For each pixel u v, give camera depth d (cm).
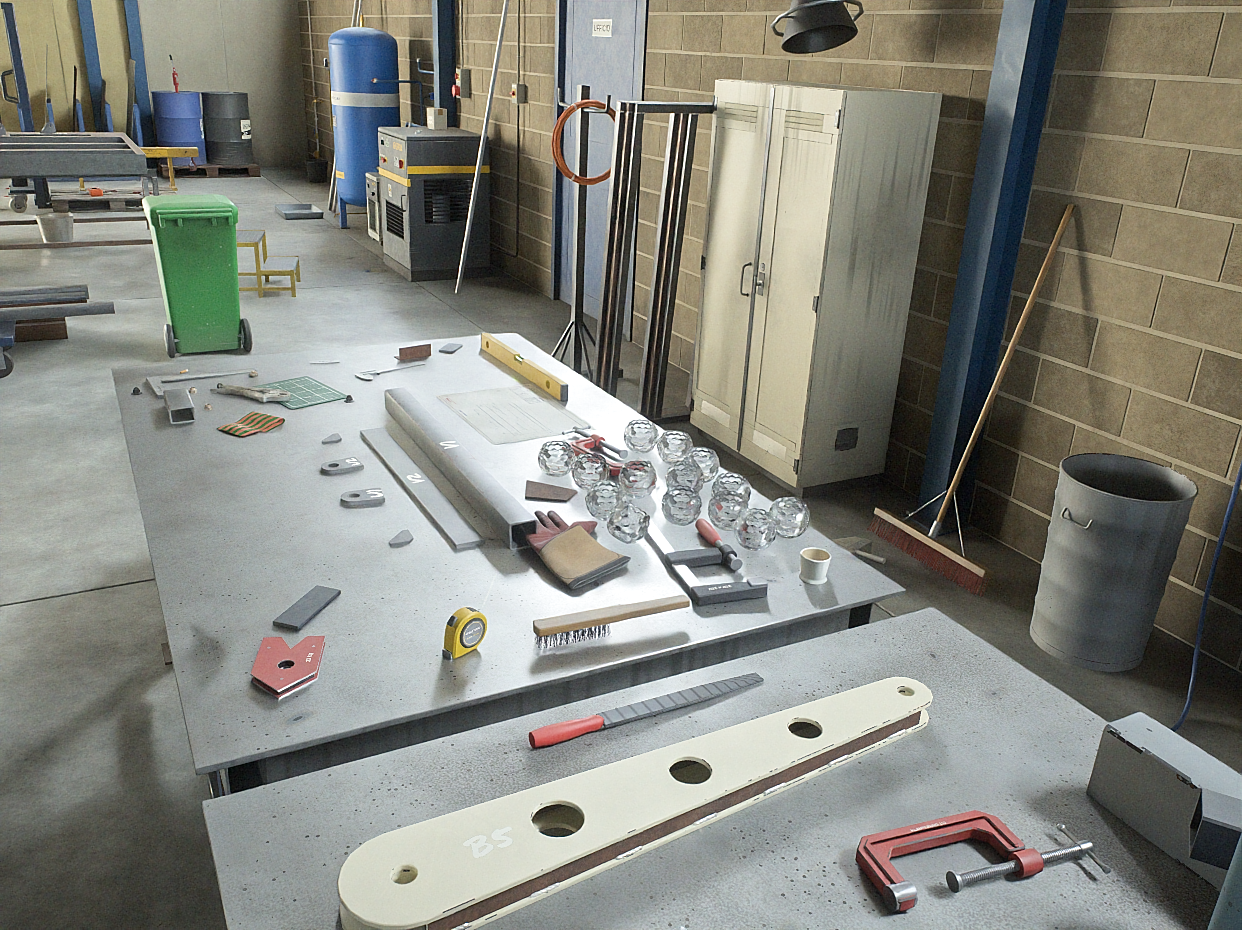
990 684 167.3
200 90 1389.4
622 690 161.3
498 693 159.5
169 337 593.4
